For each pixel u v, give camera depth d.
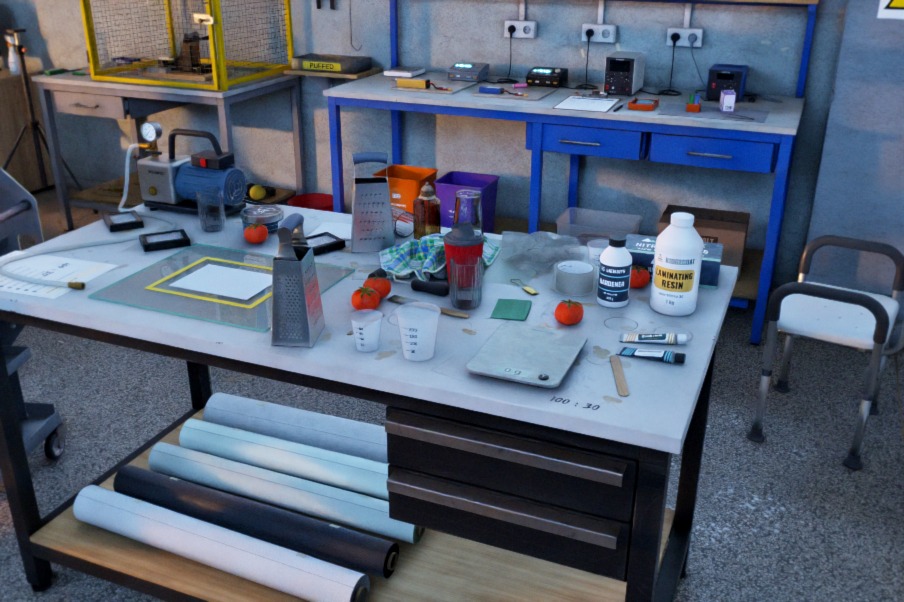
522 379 1.477
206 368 2.752
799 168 3.942
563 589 2.013
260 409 2.523
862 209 3.415
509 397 1.457
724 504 2.609
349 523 2.189
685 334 1.634
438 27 4.356
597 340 1.659
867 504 2.611
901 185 3.330
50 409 2.821
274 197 4.827
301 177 4.921
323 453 2.363
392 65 4.468
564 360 1.542
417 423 1.545
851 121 3.316
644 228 4.324
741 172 4.046
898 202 3.356
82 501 2.186
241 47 4.838
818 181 3.440
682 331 1.697
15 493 2.133
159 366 3.409
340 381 1.564
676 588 2.080
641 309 1.794
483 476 1.556
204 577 2.046
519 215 4.560
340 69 4.361
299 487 2.242
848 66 3.253
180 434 2.493
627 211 4.326
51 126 4.670
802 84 3.760
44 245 2.137
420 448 1.588
